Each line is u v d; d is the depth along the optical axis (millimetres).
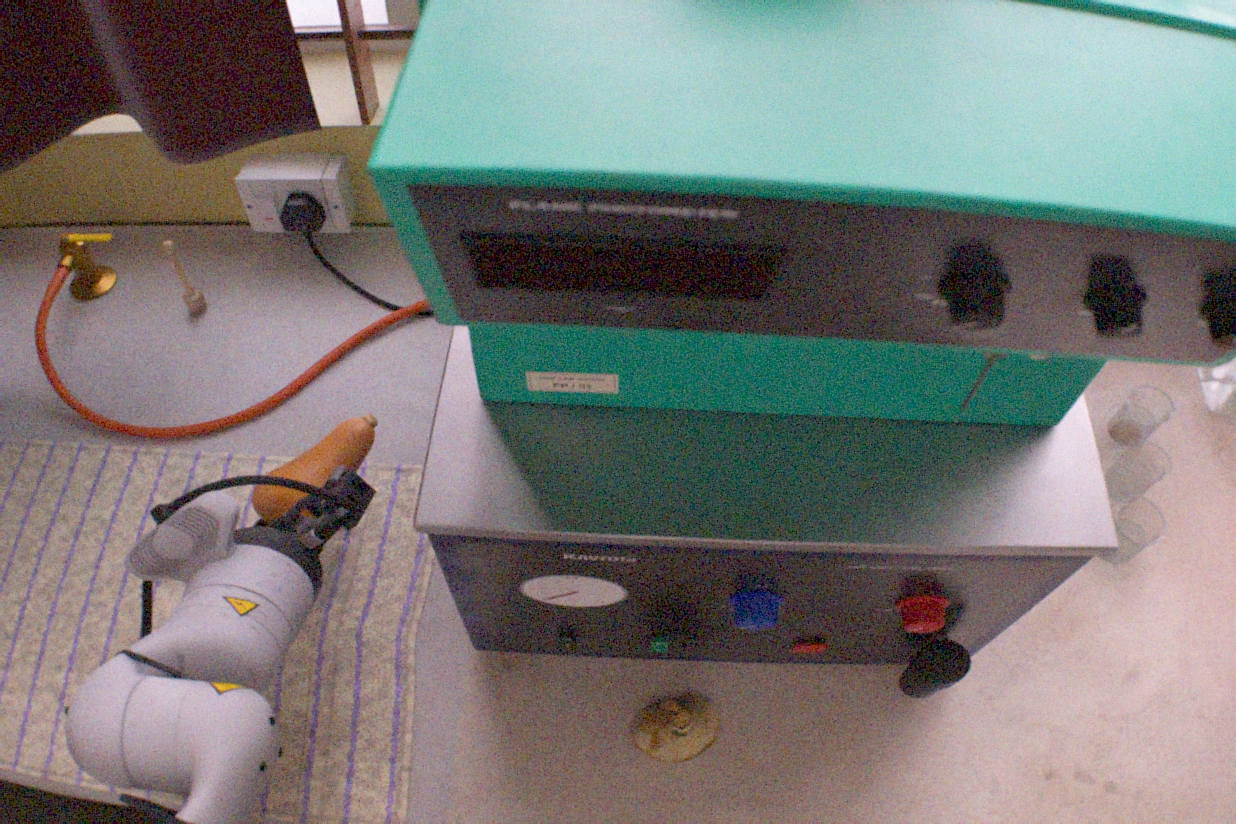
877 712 733
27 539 799
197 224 1051
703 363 525
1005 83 280
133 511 822
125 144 944
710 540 521
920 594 595
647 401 561
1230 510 845
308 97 785
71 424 882
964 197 254
